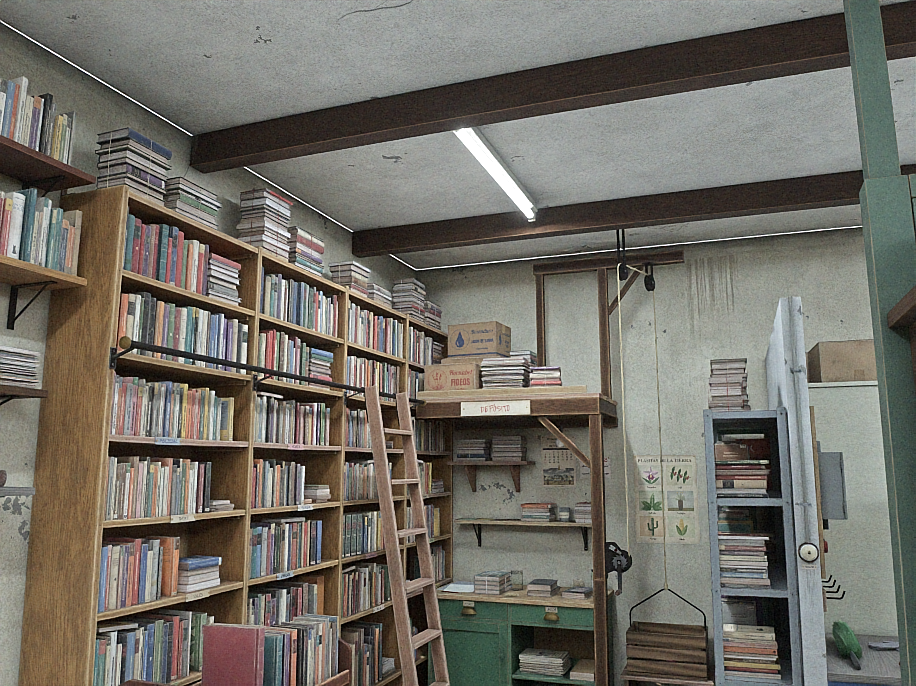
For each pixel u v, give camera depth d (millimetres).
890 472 1433
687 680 4265
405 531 3923
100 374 2489
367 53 2739
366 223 4684
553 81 2799
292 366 3586
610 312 4950
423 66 2830
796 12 2467
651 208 4160
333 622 2911
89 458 2448
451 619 4686
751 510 4475
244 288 3328
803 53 2483
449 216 4553
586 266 5044
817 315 4711
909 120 3238
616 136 3435
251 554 3196
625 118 3255
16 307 2509
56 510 2465
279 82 2945
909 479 1398
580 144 3524
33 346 2564
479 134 3370
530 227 4403
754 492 3044
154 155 2845
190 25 2551
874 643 3171
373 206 4376
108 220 2591
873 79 1546
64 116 2506
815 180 3869
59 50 2692
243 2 2425
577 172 3863
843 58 2465
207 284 3077
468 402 4682
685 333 4990
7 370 2241
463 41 2661
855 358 3639
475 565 5251
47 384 2572
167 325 2787
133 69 2834
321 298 3902
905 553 1381
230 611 3089
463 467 5400
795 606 2891
